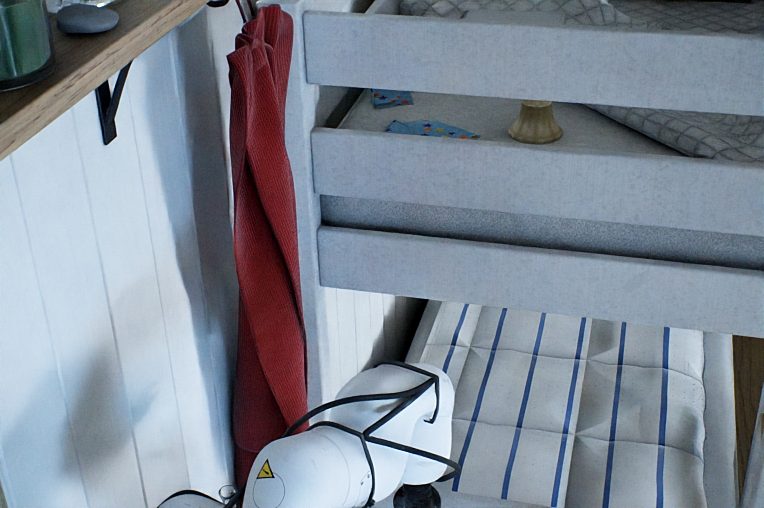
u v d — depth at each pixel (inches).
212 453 58.62
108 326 45.21
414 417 40.04
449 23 53.94
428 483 47.49
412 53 55.22
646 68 52.51
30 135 27.31
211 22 52.30
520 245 61.16
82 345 43.22
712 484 82.90
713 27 78.19
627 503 73.84
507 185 57.63
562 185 56.81
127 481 48.59
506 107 66.66
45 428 41.05
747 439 111.39
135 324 47.65
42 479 41.24
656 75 52.55
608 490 74.75
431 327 102.56
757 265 57.93
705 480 83.38
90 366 44.06
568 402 84.08
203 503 37.77
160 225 49.13
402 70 55.84
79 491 44.21
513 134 62.57
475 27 53.67
